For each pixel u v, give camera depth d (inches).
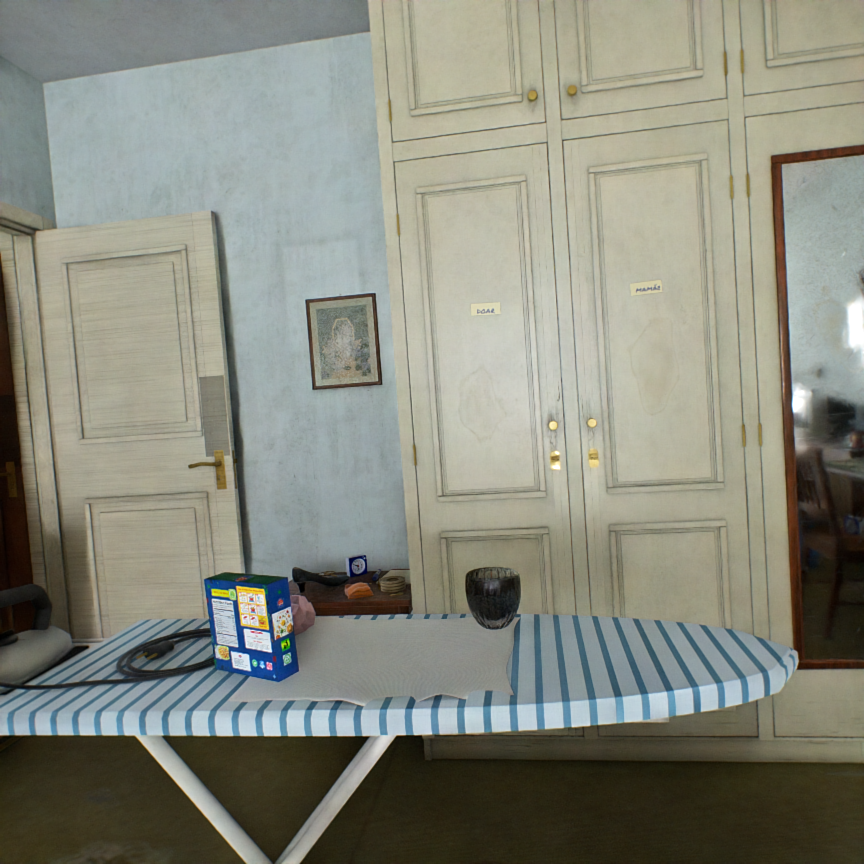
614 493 82.69
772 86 77.47
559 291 82.29
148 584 112.61
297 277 112.22
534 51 81.12
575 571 83.93
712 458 80.76
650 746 85.16
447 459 85.39
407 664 35.06
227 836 38.40
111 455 112.57
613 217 80.75
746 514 80.55
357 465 112.54
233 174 112.84
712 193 79.07
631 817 74.23
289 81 110.54
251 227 112.90
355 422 112.17
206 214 107.72
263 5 99.30
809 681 80.58
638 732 83.91
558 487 83.66
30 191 112.27
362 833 74.76
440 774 85.56
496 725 29.42
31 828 80.14
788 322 78.43
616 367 81.69
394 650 37.22
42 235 112.15
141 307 109.98
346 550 113.66
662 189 79.75
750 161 78.27
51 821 81.29
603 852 68.90
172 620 45.91
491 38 81.66
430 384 84.86
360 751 38.75
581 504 83.36
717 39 78.04
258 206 112.52
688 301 80.04
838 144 76.79
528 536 84.55
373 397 111.47
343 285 111.15
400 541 112.19
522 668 33.54
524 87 81.53
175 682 34.90
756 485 80.20
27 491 121.39
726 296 79.49
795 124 77.34
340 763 89.96
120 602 113.56
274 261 112.65
